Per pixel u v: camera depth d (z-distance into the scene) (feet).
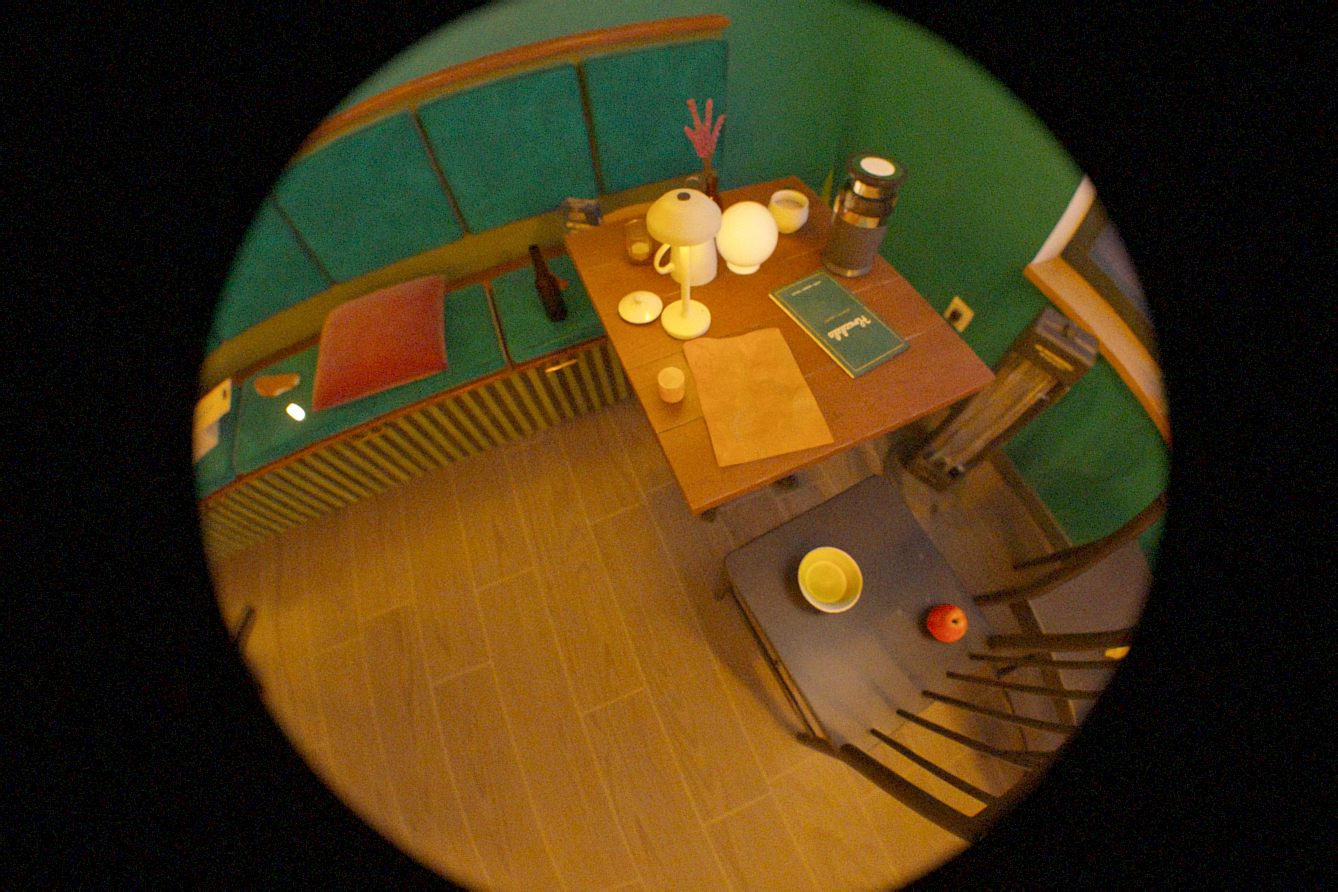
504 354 3.803
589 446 4.962
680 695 3.735
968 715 3.537
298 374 3.626
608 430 5.059
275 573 4.266
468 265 4.407
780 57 3.871
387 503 4.668
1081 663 1.681
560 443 4.989
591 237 2.972
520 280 4.146
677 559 4.320
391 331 3.344
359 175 3.058
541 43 2.982
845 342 2.429
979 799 1.338
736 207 2.469
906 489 4.519
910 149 4.123
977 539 4.325
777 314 2.573
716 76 3.589
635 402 5.241
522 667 3.860
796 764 3.438
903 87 3.807
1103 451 3.388
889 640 2.557
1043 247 3.274
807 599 2.495
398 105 2.900
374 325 3.383
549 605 4.130
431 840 3.106
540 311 3.928
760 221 2.429
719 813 3.275
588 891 2.967
